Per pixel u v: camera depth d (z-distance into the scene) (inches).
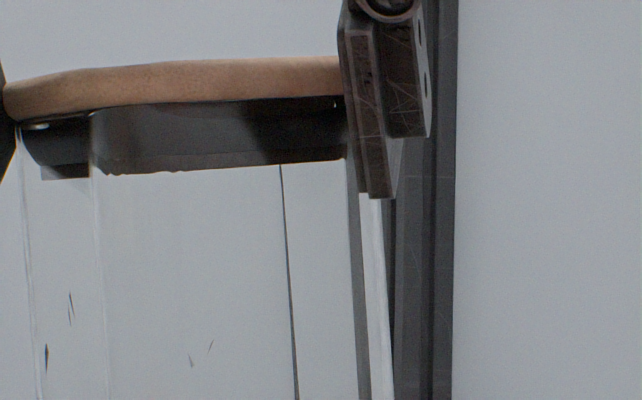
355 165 13.65
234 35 34.76
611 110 31.39
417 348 35.81
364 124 13.36
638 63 30.68
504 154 34.48
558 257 32.88
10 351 32.85
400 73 13.43
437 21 35.79
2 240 32.67
